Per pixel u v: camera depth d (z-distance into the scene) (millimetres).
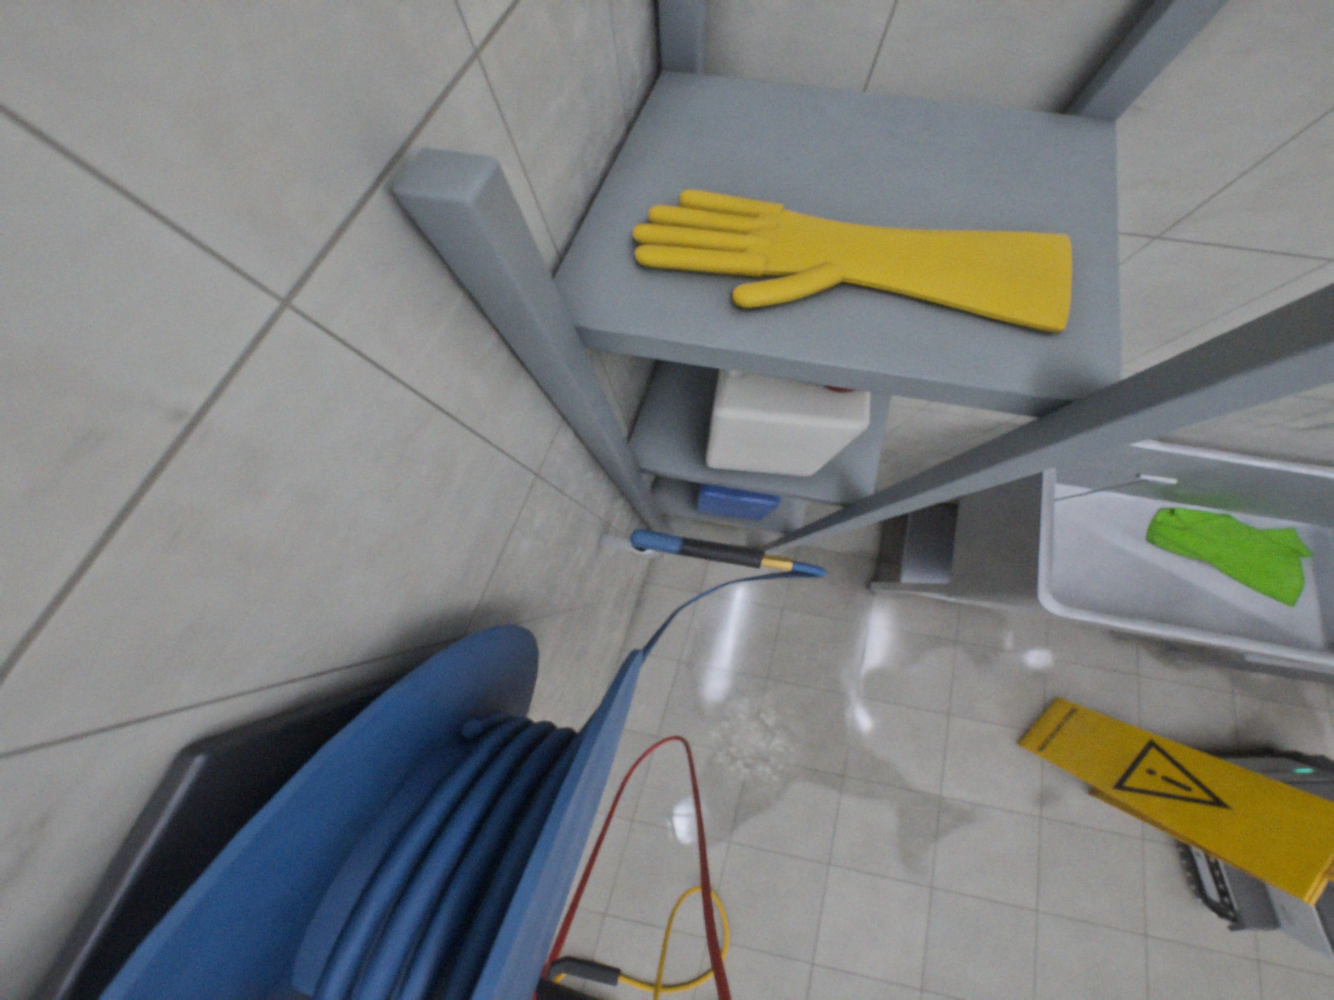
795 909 1261
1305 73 332
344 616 215
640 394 683
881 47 363
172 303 119
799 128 351
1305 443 822
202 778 157
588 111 295
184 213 116
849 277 288
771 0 347
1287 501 983
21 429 101
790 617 1529
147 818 149
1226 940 1234
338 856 195
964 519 1078
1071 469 1028
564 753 264
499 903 187
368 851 205
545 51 236
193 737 160
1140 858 1297
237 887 145
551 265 307
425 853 207
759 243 292
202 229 121
